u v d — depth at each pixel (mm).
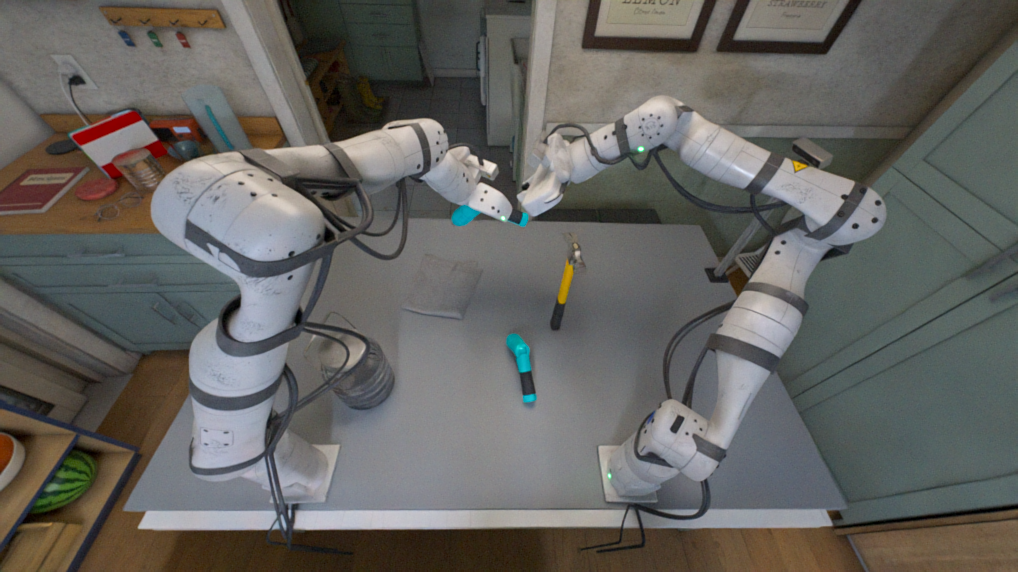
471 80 4069
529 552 1344
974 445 1005
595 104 1474
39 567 1151
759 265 612
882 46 1354
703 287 1156
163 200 264
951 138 1044
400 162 470
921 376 1126
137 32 1208
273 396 461
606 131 617
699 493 778
